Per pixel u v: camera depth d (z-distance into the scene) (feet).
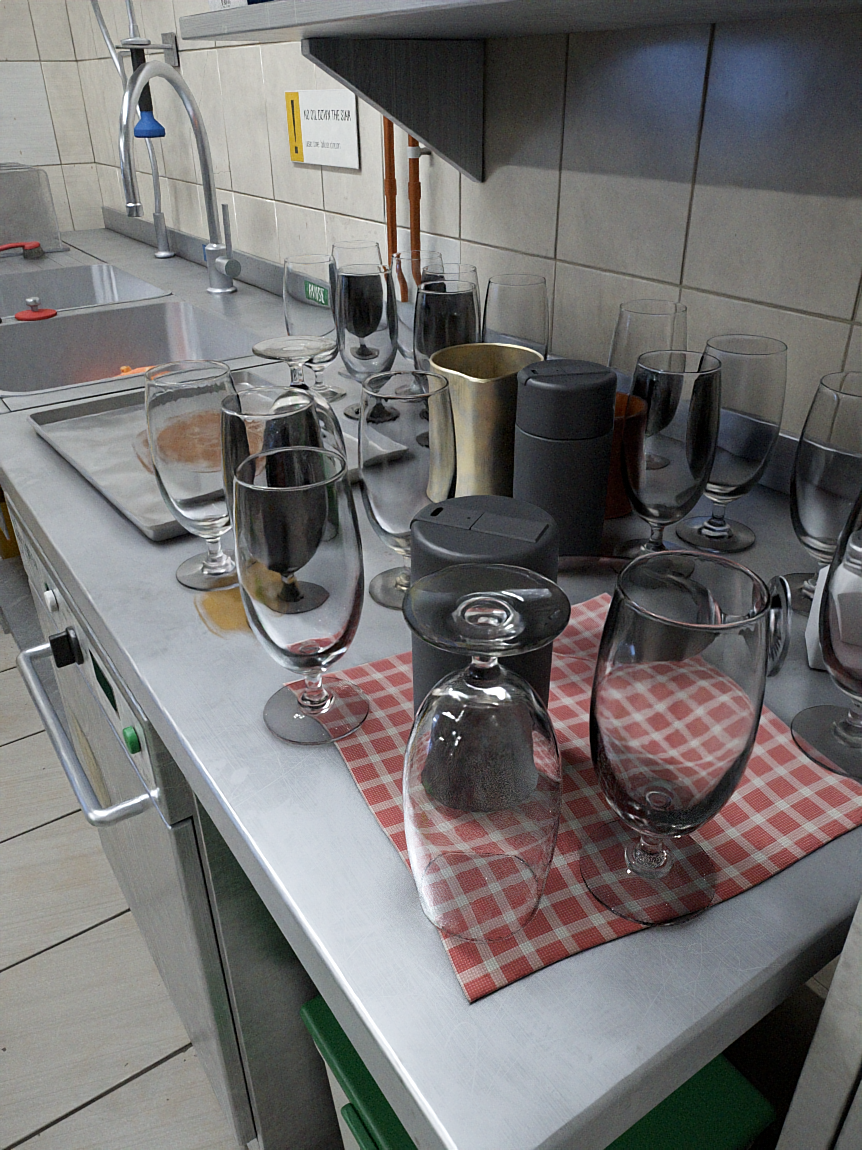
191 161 6.332
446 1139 1.136
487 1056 1.230
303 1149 3.474
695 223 2.912
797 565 2.446
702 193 2.857
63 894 5.142
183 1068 4.223
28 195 7.828
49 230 7.518
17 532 3.599
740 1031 1.365
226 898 2.654
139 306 5.410
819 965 1.460
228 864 2.601
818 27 2.400
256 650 2.117
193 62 5.818
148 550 2.579
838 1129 1.465
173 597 2.341
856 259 2.498
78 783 2.905
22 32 7.558
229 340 5.079
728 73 2.660
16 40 7.557
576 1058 1.225
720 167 2.775
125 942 4.847
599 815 1.624
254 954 2.831
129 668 2.103
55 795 5.859
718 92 2.706
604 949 1.378
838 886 1.478
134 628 2.210
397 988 1.324
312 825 1.616
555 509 2.327
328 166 4.763
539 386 2.194
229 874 2.620
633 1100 1.220
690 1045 1.261
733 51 2.626
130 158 4.492
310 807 1.656
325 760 1.770
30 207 7.877
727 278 2.871
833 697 1.926
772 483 2.885
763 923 1.416
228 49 5.348
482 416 2.417
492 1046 1.242
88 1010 4.494
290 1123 3.347
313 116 4.700
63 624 3.184
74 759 3.013
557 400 2.184
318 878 1.508
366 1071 2.698
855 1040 1.349
